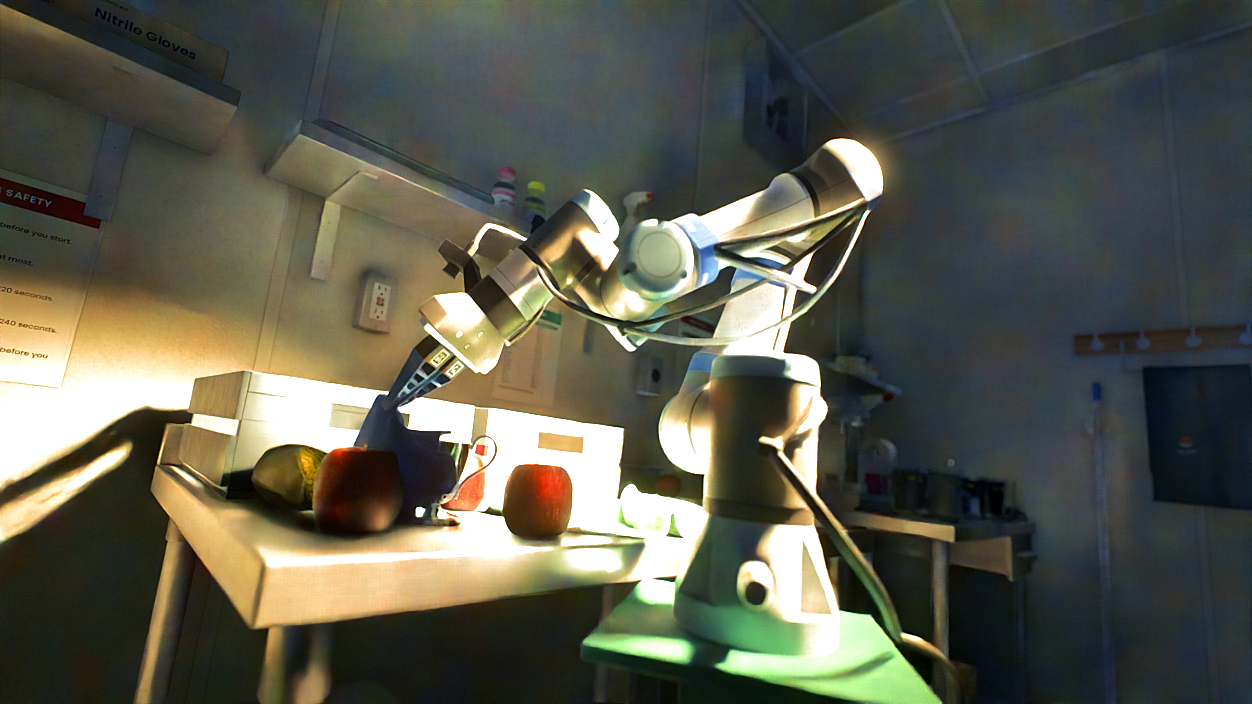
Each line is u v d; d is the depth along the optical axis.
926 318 2.710
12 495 0.762
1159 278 2.133
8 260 0.769
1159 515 2.018
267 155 1.004
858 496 1.699
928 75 2.513
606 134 1.636
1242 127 2.046
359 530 0.458
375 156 0.923
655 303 0.478
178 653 0.879
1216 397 1.917
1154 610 1.984
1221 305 2.002
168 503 0.679
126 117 0.838
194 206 0.924
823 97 2.724
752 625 0.381
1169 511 2.002
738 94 2.179
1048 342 2.346
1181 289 2.083
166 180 0.899
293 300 1.022
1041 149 2.491
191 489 0.620
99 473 0.825
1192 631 1.911
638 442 1.664
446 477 0.489
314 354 1.042
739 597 0.368
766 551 0.400
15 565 0.761
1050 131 2.479
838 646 0.410
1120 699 2.005
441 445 0.541
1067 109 2.448
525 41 1.439
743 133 2.172
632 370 1.662
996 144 2.627
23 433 0.773
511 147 1.390
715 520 0.429
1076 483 2.199
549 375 1.434
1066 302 2.326
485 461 0.797
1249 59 2.065
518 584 0.480
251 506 0.549
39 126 0.800
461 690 1.217
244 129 0.981
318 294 1.053
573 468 0.914
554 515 0.540
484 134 1.335
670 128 1.857
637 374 1.677
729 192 2.095
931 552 1.485
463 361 0.602
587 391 1.528
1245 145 2.032
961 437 2.512
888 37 2.323
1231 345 1.955
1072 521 2.187
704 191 1.978
